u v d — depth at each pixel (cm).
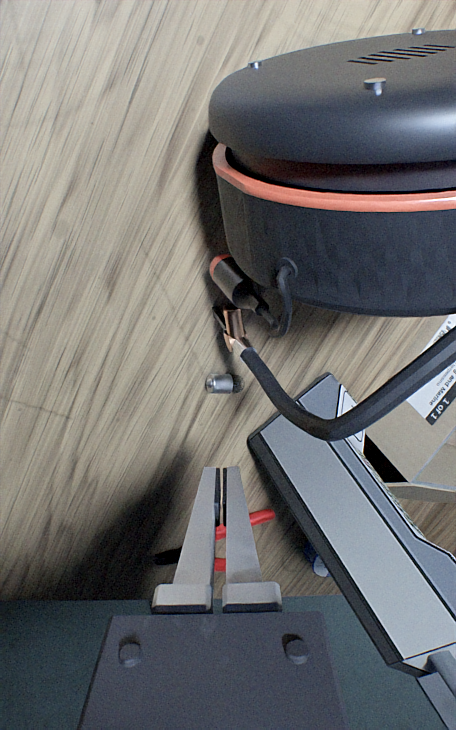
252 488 48.7
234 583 15.6
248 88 19.5
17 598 45.7
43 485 39.3
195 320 35.8
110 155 27.8
